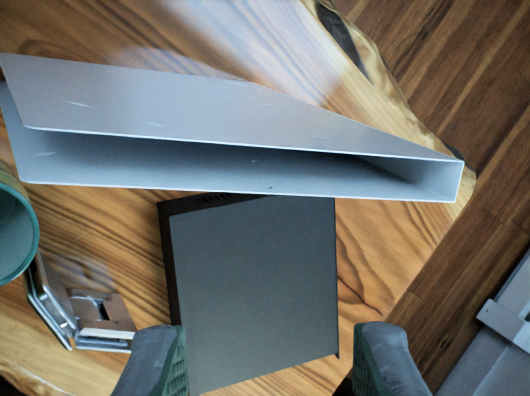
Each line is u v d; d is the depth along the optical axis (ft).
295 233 2.246
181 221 2.072
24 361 2.160
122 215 2.147
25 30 1.879
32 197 2.020
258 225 2.182
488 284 6.415
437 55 5.439
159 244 2.226
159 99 1.439
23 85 1.325
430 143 2.544
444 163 1.321
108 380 2.298
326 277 2.349
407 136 2.488
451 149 2.640
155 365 0.523
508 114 5.906
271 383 2.574
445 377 6.554
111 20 1.961
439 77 5.508
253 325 2.288
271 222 2.198
